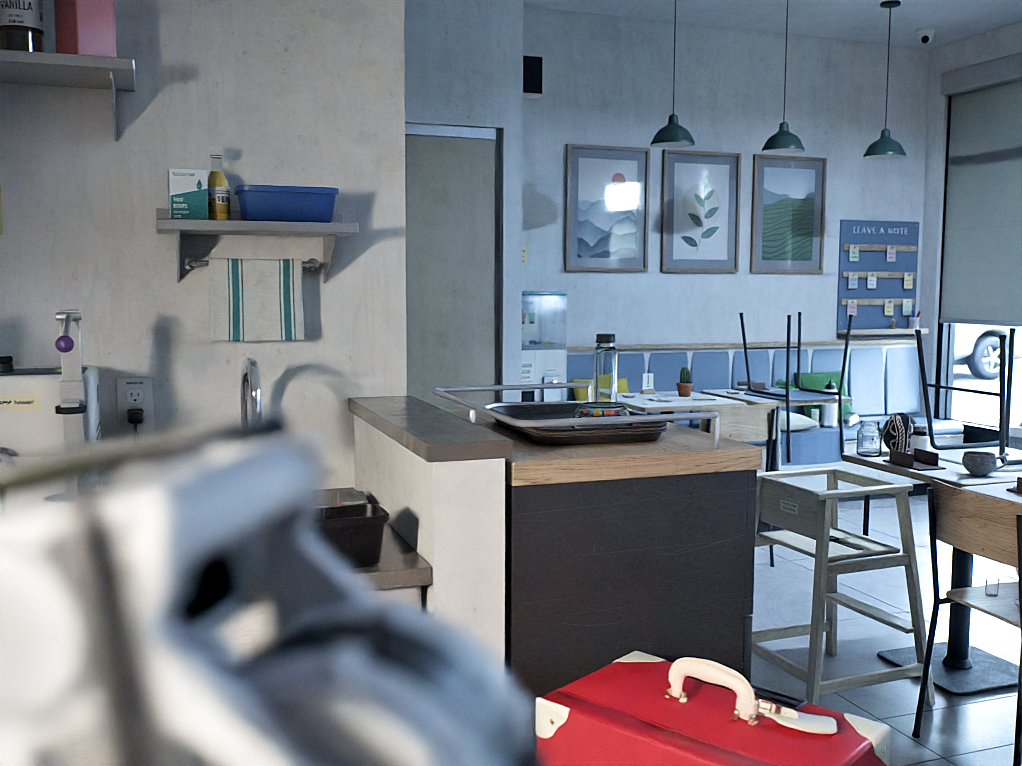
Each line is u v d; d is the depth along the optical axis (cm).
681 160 613.9
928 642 298.7
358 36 214.0
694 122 616.3
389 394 223.7
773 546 521.0
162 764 19.1
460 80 484.3
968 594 294.9
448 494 160.4
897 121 667.6
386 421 184.9
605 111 595.5
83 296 200.4
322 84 212.4
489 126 491.4
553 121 584.9
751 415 472.4
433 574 161.2
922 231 682.9
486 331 504.4
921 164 677.5
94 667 18.8
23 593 19.1
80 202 198.6
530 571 167.5
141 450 27.2
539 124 582.2
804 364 652.0
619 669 161.4
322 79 212.3
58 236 197.8
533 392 556.0
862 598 435.8
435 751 19.6
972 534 277.4
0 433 172.7
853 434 617.6
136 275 203.4
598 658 173.5
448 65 481.6
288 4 208.6
